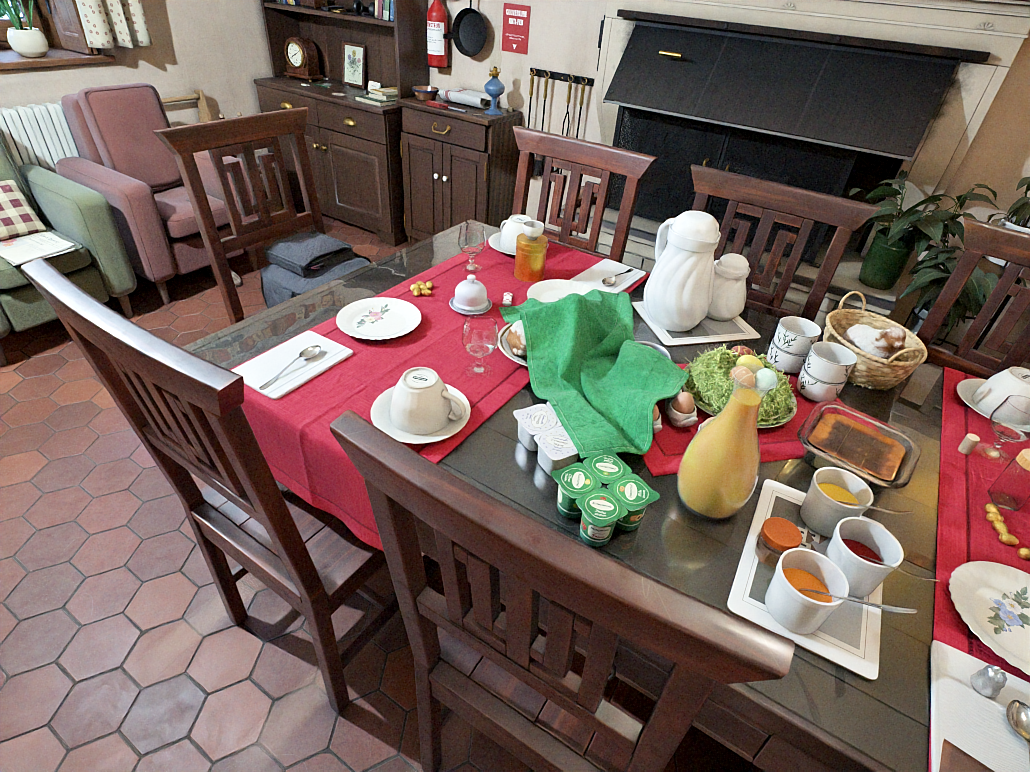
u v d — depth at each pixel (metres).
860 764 0.680
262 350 1.273
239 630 1.524
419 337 1.348
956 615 0.840
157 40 3.045
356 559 1.185
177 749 1.291
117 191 2.466
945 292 1.480
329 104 3.298
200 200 1.660
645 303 1.463
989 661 0.785
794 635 0.793
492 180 3.080
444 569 0.710
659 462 1.060
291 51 3.545
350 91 3.432
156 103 2.761
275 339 1.312
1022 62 1.977
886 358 1.288
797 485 1.049
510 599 0.654
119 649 1.461
